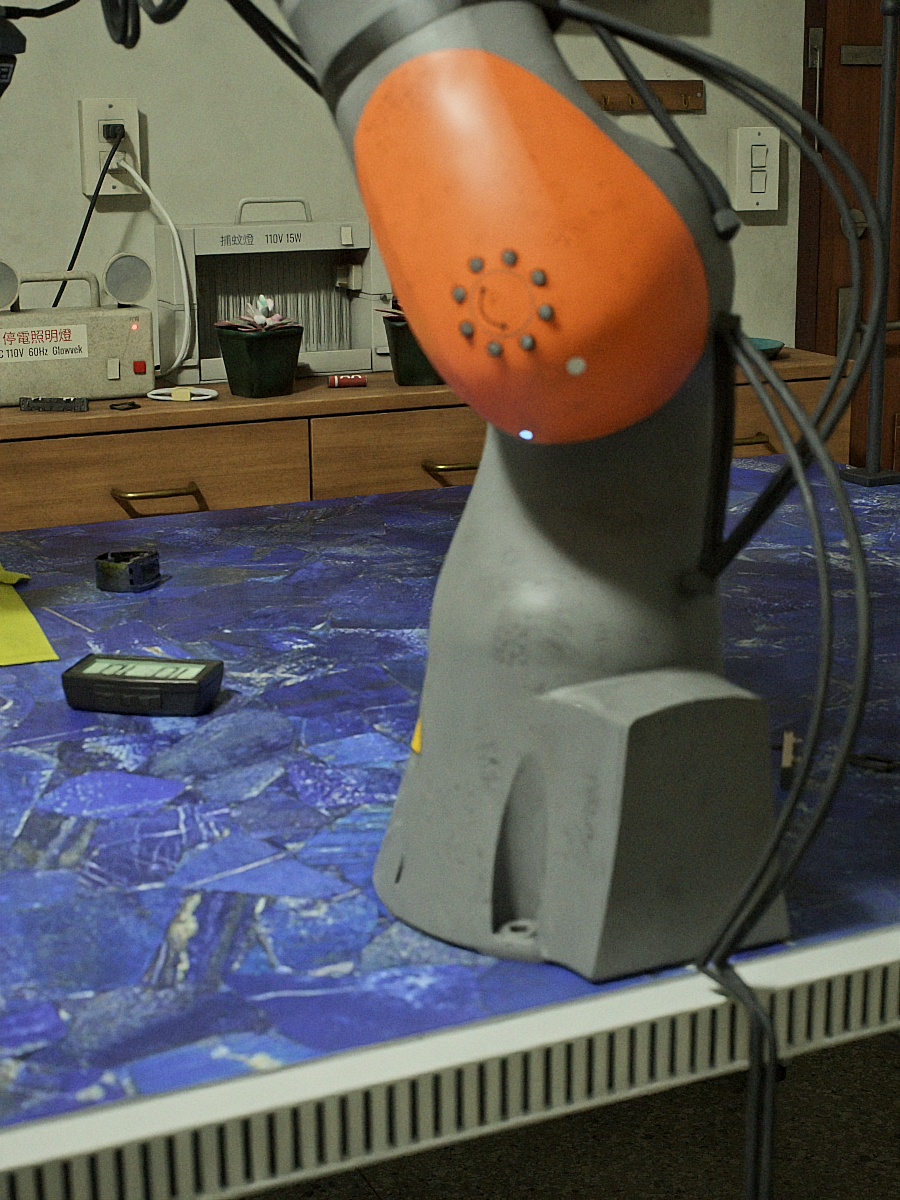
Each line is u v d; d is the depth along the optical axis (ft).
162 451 7.628
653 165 3.366
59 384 7.766
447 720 3.638
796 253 10.037
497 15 3.328
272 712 4.976
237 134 8.703
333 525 7.154
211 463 7.722
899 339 10.416
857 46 9.879
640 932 3.435
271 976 3.474
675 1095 8.973
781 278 10.034
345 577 6.374
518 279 3.189
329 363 8.503
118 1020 3.310
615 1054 3.324
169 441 7.631
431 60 3.304
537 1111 3.273
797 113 3.390
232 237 8.197
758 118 9.768
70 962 3.535
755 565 6.490
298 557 6.659
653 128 9.541
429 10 3.323
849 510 3.182
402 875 3.704
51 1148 2.920
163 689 4.912
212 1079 3.107
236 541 6.908
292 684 5.213
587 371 3.238
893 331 10.389
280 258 8.574
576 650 3.486
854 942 3.614
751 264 9.942
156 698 4.917
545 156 3.221
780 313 10.079
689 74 9.555
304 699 5.082
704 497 3.690
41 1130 2.972
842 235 10.121
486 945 3.544
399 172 3.306
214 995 3.401
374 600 6.079
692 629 3.575
